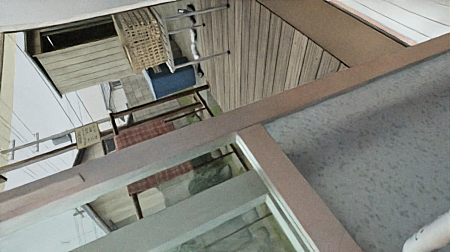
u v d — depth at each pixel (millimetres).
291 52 1290
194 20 2437
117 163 338
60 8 832
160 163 345
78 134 2808
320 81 449
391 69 471
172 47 3408
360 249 267
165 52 1772
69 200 313
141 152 350
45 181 321
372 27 857
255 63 1667
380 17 815
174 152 349
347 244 270
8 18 800
